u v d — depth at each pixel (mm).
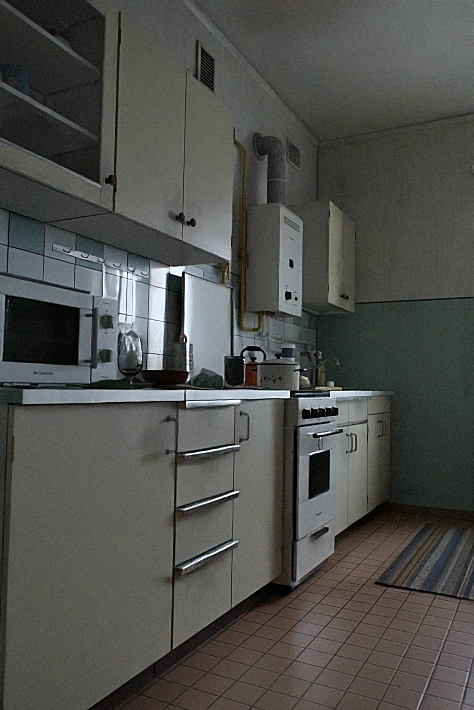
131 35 1952
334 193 4431
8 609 1161
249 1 2854
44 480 1248
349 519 3227
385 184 4251
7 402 1187
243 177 3327
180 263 2631
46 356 1454
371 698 1611
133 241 2242
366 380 4236
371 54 3287
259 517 2198
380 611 2242
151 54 2052
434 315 4038
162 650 1631
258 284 3323
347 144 4404
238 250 3320
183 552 1730
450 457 3938
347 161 4397
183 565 1712
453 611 2256
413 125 4151
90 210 1851
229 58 3240
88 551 1368
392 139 4245
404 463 4077
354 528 3516
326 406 2712
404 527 3613
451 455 3936
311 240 3828
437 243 4056
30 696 1210
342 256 4024
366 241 4293
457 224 4001
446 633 2051
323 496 2648
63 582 1295
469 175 3982
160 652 1622
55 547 1275
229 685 1666
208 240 2396
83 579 1352
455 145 4036
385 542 3251
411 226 4146
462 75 3488
